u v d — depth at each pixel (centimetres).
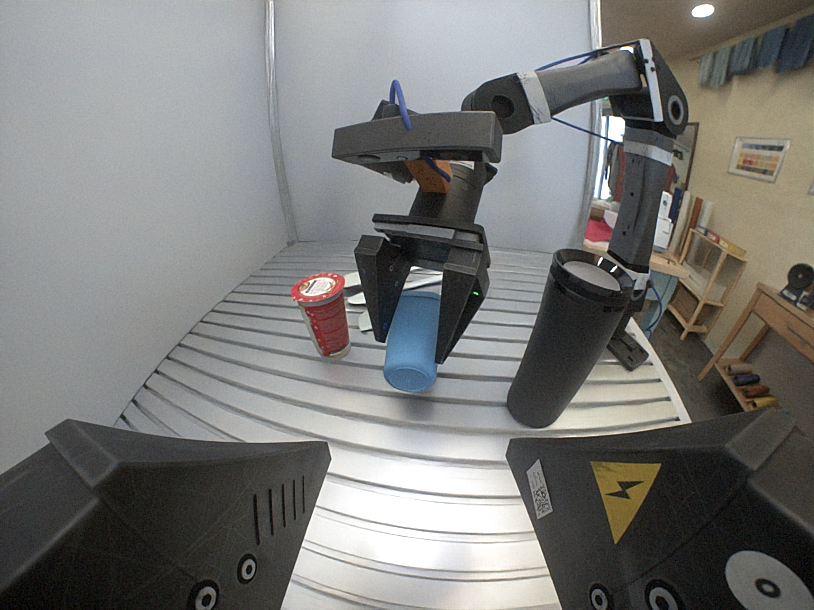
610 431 23.0
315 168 62.0
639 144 17.3
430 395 29.8
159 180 27.3
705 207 93.9
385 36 36.4
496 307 43.8
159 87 18.1
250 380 31.6
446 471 21.8
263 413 27.3
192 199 36.7
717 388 76.8
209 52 23.2
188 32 16.1
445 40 35.5
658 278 66.2
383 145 14.5
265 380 31.7
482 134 11.4
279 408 28.1
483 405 29.3
